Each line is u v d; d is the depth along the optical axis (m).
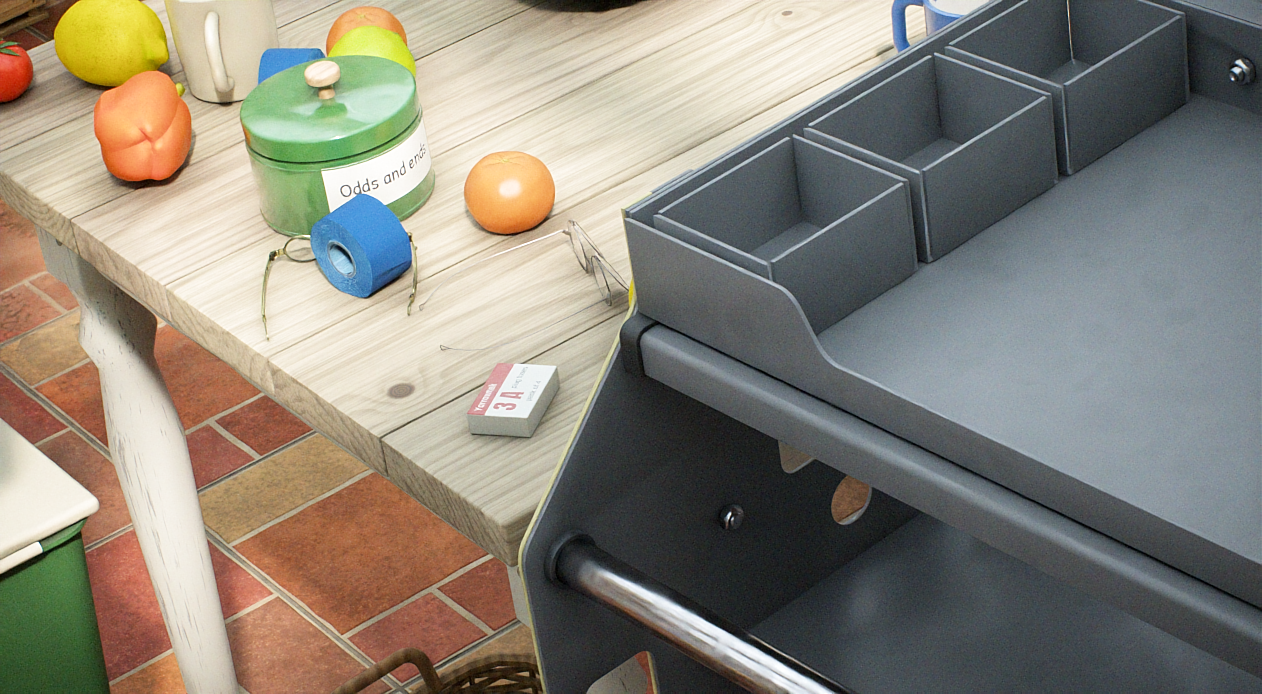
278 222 2.313
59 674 2.564
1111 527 1.517
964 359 1.663
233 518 3.385
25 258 3.931
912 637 1.882
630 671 2.171
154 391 2.709
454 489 2.011
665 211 1.724
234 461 3.478
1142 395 1.612
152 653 3.203
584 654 1.821
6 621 2.509
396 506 3.360
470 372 2.124
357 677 2.804
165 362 3.675
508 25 2.554
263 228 2.331
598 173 2.328
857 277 1.710
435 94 2.471
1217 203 1.757
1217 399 1.599
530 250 2.248
